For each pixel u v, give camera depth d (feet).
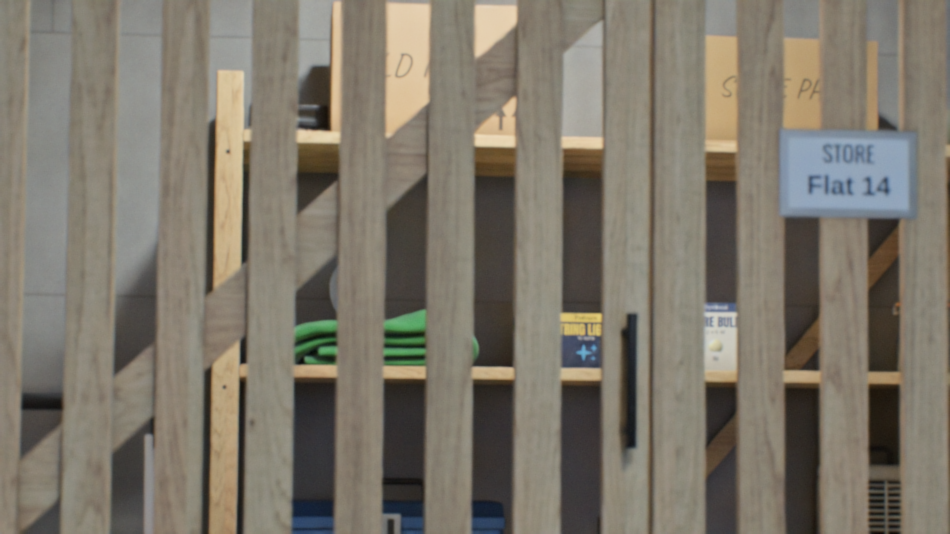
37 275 13.920
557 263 8.298
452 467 8.207
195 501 8.104
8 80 8.140
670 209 8.355
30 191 13.951
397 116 12.912
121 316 13.955
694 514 8.286
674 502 8.281
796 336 14.380
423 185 14.203
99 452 8.082
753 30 8.435
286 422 8.157
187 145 8.190
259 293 8.179
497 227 14.232
